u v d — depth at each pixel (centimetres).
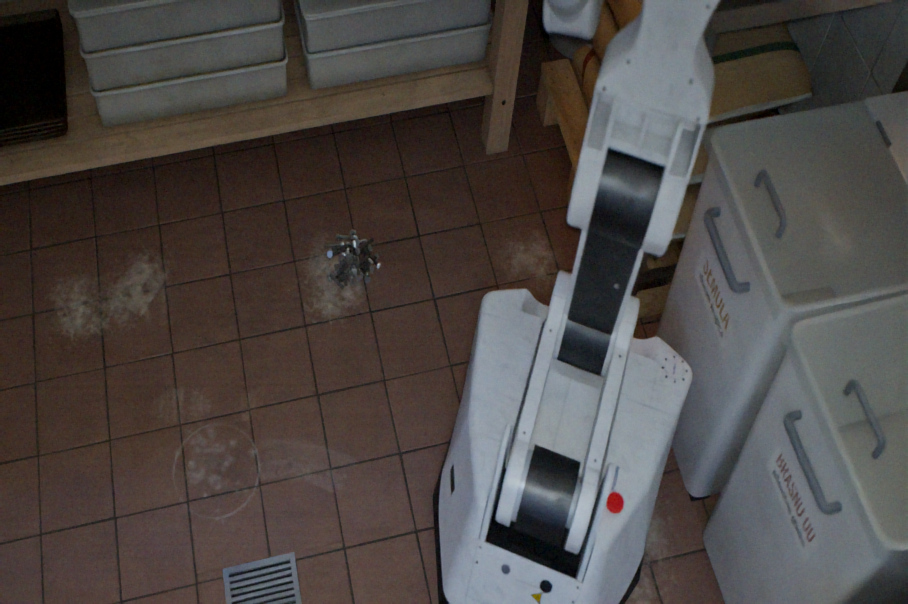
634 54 145.2
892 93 214.4
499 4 254.7
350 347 259.6
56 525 237.4
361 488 242.5
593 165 157.7
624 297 186.9
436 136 291.1
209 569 233.0
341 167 285.8
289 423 249.9
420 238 275.2
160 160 285.9
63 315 263.0
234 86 261.7
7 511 238.8
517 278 269.6
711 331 212.2
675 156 156.3
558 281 200.9
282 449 246.7
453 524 212.7
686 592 232.0
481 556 204.4
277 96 267.4
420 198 281.2
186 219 277.2
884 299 186.1
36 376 254.9
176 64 253.0
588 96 271.4
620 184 159.0
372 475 244.0
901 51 218.0
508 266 271.3
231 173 284.1
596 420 195.5
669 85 146.4
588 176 159.2
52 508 239.2
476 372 209.8
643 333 262.6
